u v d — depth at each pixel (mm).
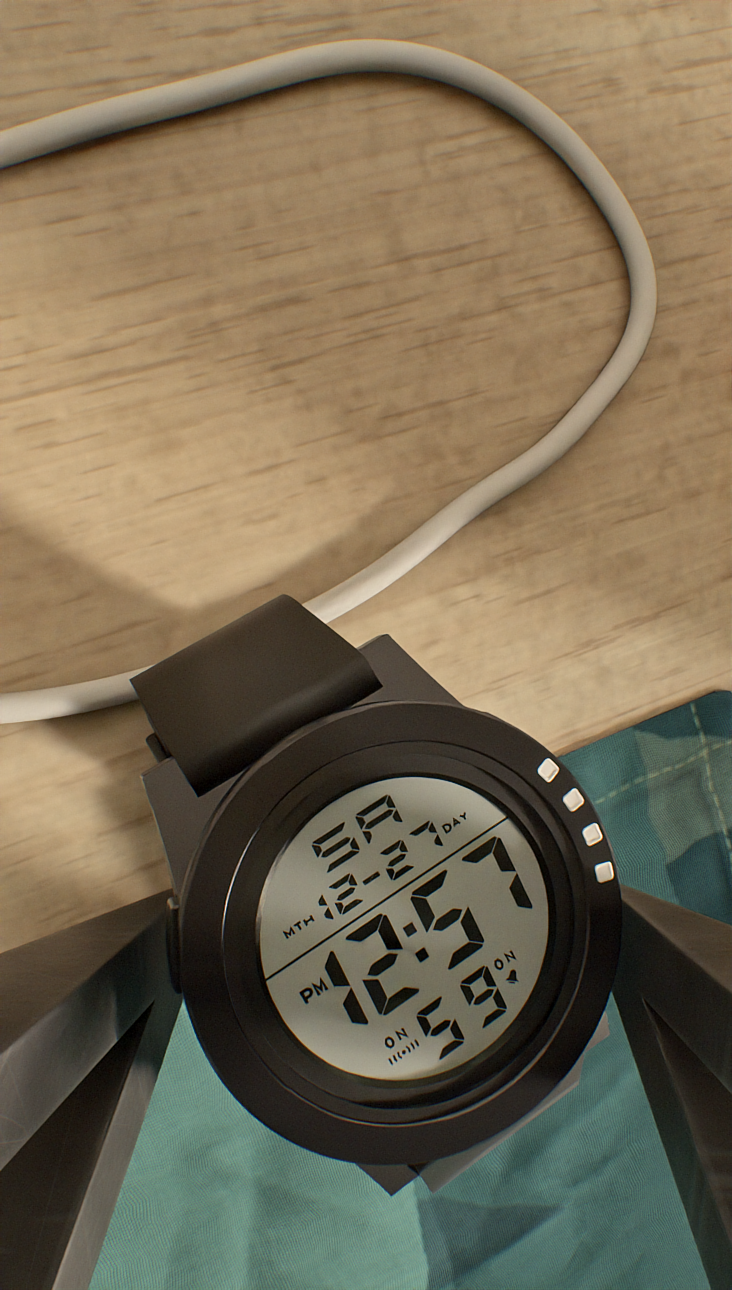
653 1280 204
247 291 168
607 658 193
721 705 201
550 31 182
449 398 180
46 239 158
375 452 177
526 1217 194
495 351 182
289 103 168
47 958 109
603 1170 199
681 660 198
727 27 193
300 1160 179
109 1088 116
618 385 186
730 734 202
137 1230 171
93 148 159
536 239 183
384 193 174
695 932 118
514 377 184
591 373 188
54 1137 111
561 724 191
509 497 185
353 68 168
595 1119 197
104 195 160
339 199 172
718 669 201
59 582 162
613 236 188
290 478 172
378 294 175
